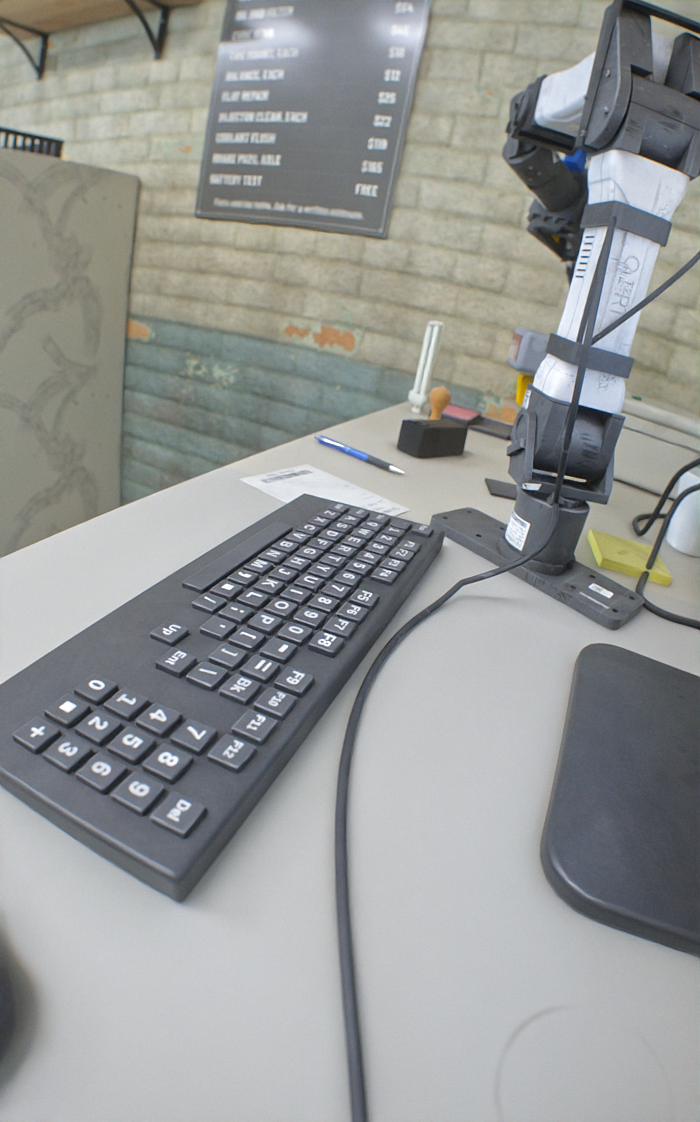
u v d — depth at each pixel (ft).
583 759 0.892
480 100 2.941
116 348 4.628
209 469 4.868
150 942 0.559
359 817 0.778
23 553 1.214
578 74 1.344
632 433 2.635
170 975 0.530
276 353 4.197
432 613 1.310
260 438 4.538
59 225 3.581
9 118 4.310
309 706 0.875
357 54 3.057
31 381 3.949
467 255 3.388
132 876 0.627
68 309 3.994
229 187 3.787
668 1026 0.534
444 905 0.669
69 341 4.133
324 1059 0.480
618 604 1.448
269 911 0.625
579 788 0.832
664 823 0.783
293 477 1.923
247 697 0.855
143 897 0.606
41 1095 0.388
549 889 0.708
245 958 0.566
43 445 4.294
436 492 2.059
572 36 2.561
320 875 0.683
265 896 0.642
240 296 4.125
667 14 0.974
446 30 2.815
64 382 4.252
